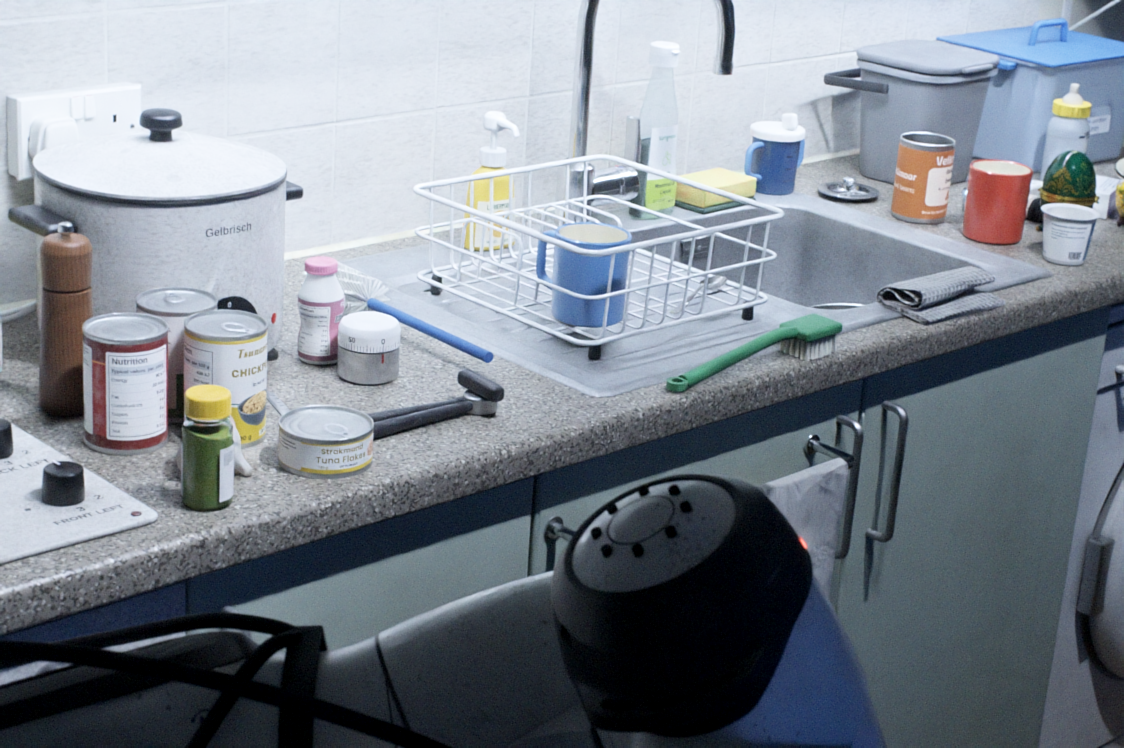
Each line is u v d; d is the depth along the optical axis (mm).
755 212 2809
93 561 1664
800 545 813
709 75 2872
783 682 787
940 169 2761
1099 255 2699
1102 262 2669
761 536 793
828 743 810
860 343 2300
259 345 1878
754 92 2947
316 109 2423
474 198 2502
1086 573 2853
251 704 890
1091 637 2927
